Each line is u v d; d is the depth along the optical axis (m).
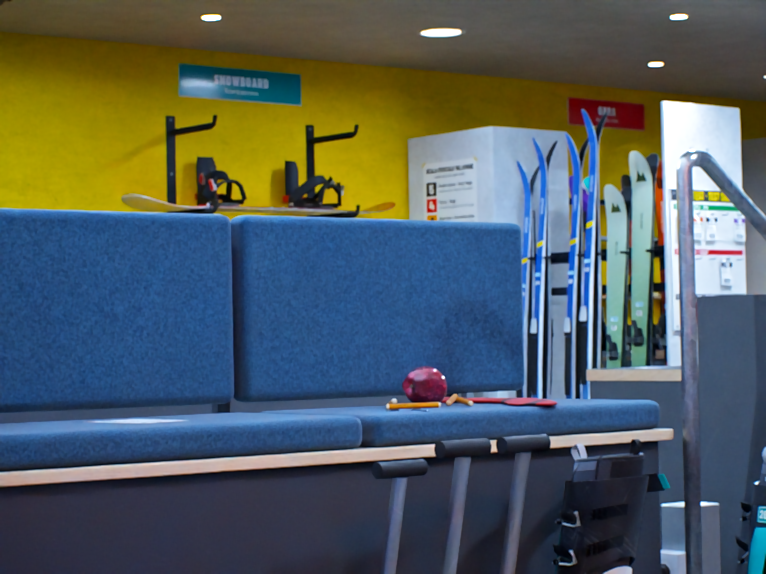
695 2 8.048
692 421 3.627
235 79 9.187
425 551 3.278
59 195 8.576
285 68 9.379
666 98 11.057
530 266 9.305
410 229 3.745
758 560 3.128
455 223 3.825
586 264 8.942
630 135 10.861
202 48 9.033
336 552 3.160
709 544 4.164
